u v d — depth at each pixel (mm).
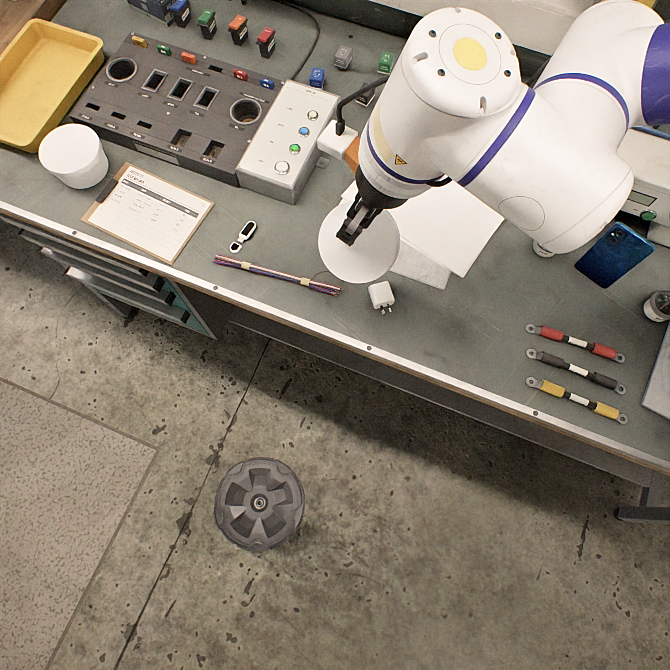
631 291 954
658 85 429
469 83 393
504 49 408
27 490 1685
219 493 1617
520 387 893
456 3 990
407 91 410
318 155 1037
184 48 1148
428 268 966
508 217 467
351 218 653
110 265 1156
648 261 975
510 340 921
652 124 467
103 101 1039
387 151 480
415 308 941
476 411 1601
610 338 923
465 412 1600
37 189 1022
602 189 420
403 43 1155
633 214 937
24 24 1171
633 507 1570
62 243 1098
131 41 1093
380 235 707
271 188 983
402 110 428
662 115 447
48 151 970
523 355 912
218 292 949
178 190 1019
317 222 1000
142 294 1243
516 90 412
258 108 1035
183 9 1133
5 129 1067
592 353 914
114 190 1018
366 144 510
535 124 412
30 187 1024
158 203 1009
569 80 445
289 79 1105
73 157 965
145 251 974
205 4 1193
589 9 494
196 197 1014
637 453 855
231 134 1013
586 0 929
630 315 938
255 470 1649
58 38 1134
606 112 434
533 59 1087
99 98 1042
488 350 915
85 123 1029
